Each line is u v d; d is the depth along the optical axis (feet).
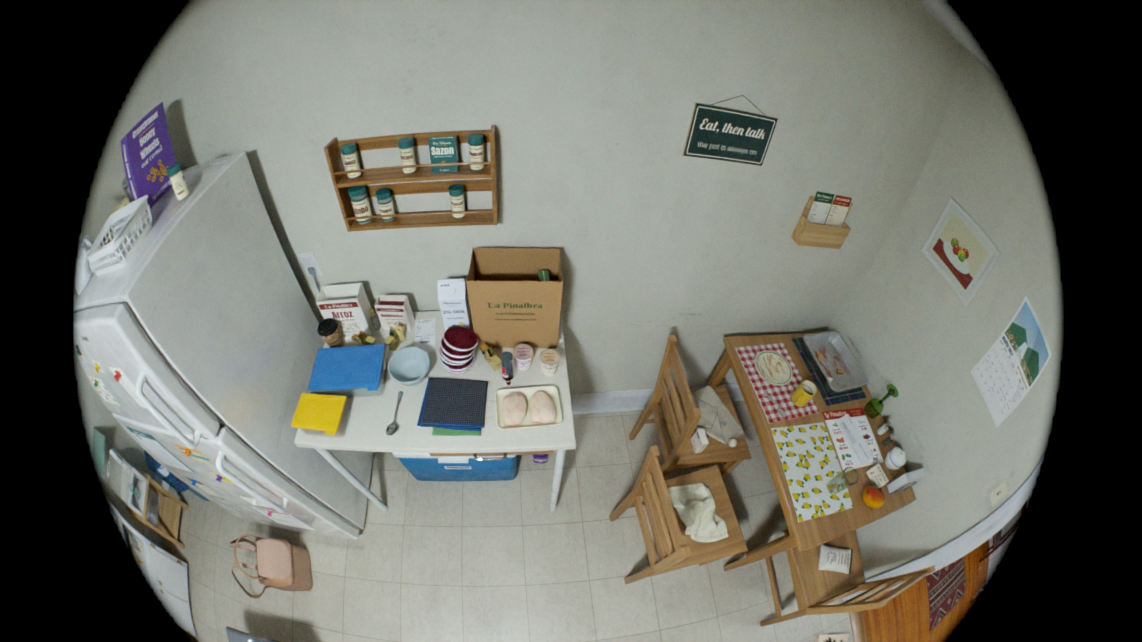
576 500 6.275
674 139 3.643
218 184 2.478
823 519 3.798
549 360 4.306
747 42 2.869
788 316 5.976
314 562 4.923
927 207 3.904
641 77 3.149
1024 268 2.221
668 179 3.991
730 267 5.038
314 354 4.515
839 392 5.060
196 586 3.704
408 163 3.360
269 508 3.956
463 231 4.247
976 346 3.173
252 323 3.177
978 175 2.819
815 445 4.498
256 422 3.118
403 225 3.792
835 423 4.743
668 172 3.927
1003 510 2.014
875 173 3.952
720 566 5.522
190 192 2.294
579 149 3.664
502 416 3.958
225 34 2.006
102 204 2.452
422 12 2.501
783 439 4.559
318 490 4.204
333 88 2.833
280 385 3.653
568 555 5.619
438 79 2.981
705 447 5.517
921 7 2.015
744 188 4.120
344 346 4.479
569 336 5.785
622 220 4.351
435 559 5.357
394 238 4.192
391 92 2.990
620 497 6.353
